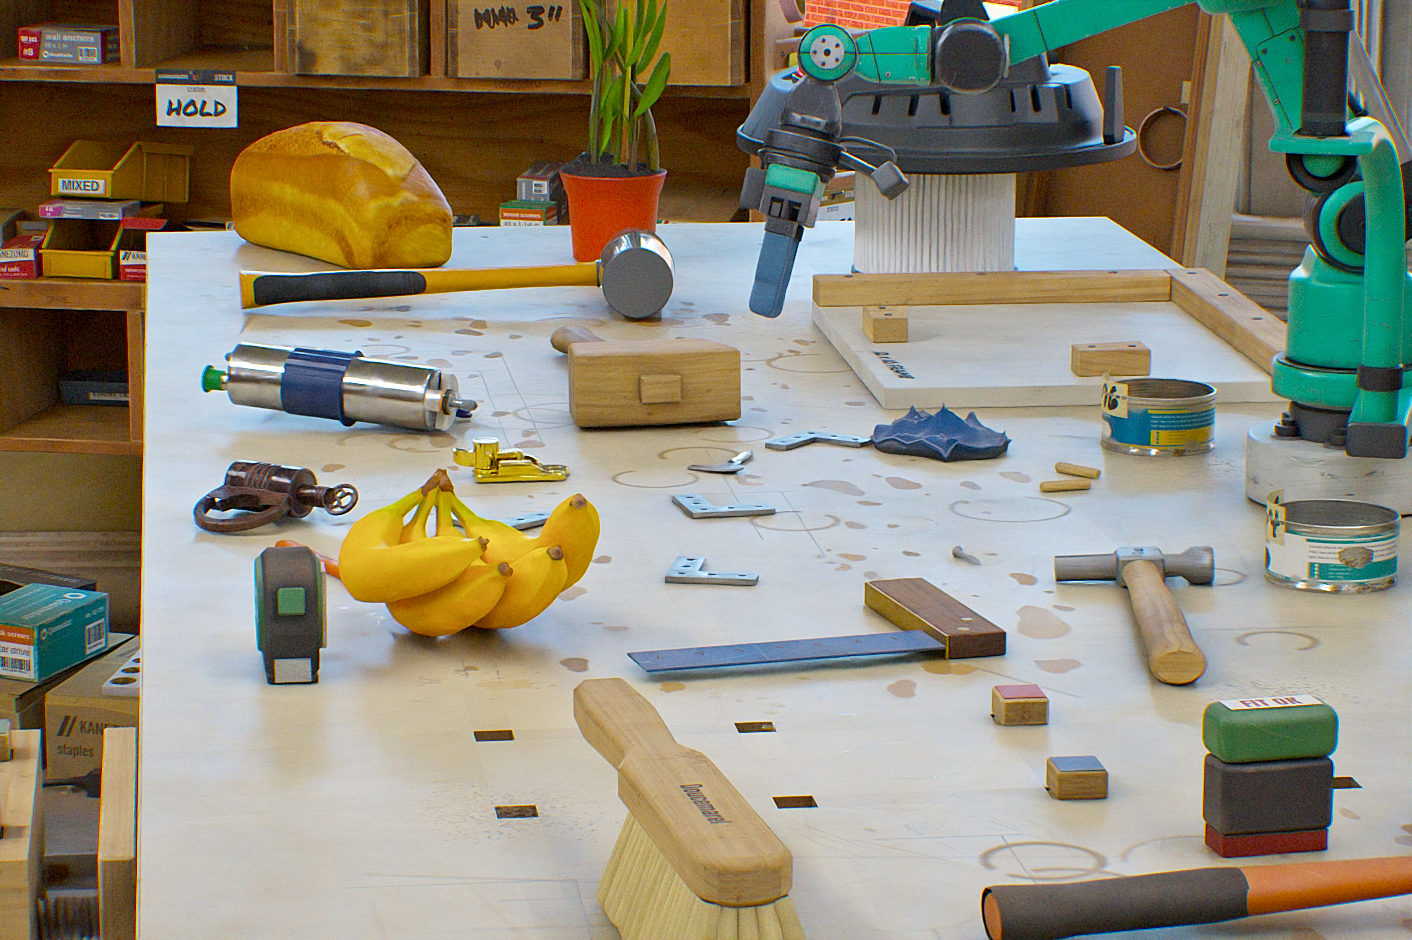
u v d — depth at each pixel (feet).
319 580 7.980
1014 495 9.654
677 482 9.783
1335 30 8.260
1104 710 7.782
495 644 8.258
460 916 6.550
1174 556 8.772
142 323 16.992
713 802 6.316
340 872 6.774
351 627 8.391
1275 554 8.772
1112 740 7.577
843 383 11.031
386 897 6.644
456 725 7.662
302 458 10.042
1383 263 8.952
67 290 16.999
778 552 9.066
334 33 16.505
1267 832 6.880
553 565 8.050
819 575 8.854
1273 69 9.363
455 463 9.990
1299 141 8.280
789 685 7.954
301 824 7.039
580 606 8.573
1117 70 12.439
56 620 17.341
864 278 11.901
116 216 17.024
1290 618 8.493
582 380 10.334
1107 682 7.984
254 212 13.272
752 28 16.273
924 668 8.080
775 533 9.251
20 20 17.308
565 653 8.189
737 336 11.731
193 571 8.869
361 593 8.187
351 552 8.282
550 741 7.557
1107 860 6.854
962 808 7.146
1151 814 7.115
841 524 9.344
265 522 9.225
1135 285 11.968
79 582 18.825
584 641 8.284
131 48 16.736
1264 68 9.366
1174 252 17.850
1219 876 6.453
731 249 13.307
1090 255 13.211
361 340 11.646
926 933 6.474
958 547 9.021
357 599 8.235
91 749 17.108
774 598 8.648
